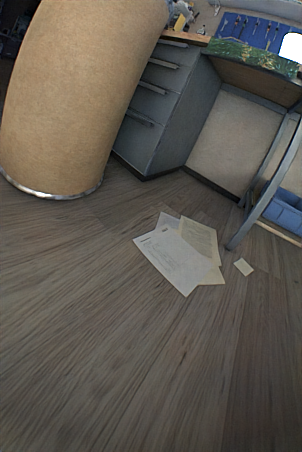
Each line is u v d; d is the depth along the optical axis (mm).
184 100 898
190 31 1578
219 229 774
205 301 336
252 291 393
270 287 415
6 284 169
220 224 826
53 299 202
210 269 481
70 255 342
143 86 915
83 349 131
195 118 1148
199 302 329
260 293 384
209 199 1098
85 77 454
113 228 530
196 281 411
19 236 298
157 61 885
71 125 478
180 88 835
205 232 711
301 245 488
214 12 1459
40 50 386
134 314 248
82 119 496
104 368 111
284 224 606
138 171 986
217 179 1304
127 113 952
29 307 157
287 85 702
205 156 1380
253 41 1237
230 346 192
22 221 346
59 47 395
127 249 463
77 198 587
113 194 732
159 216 715
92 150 575
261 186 1120
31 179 457
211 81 1104
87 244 410
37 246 307
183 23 1169
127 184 873
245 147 1223
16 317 126
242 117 1260
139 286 339
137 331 206
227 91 1287
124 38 482
